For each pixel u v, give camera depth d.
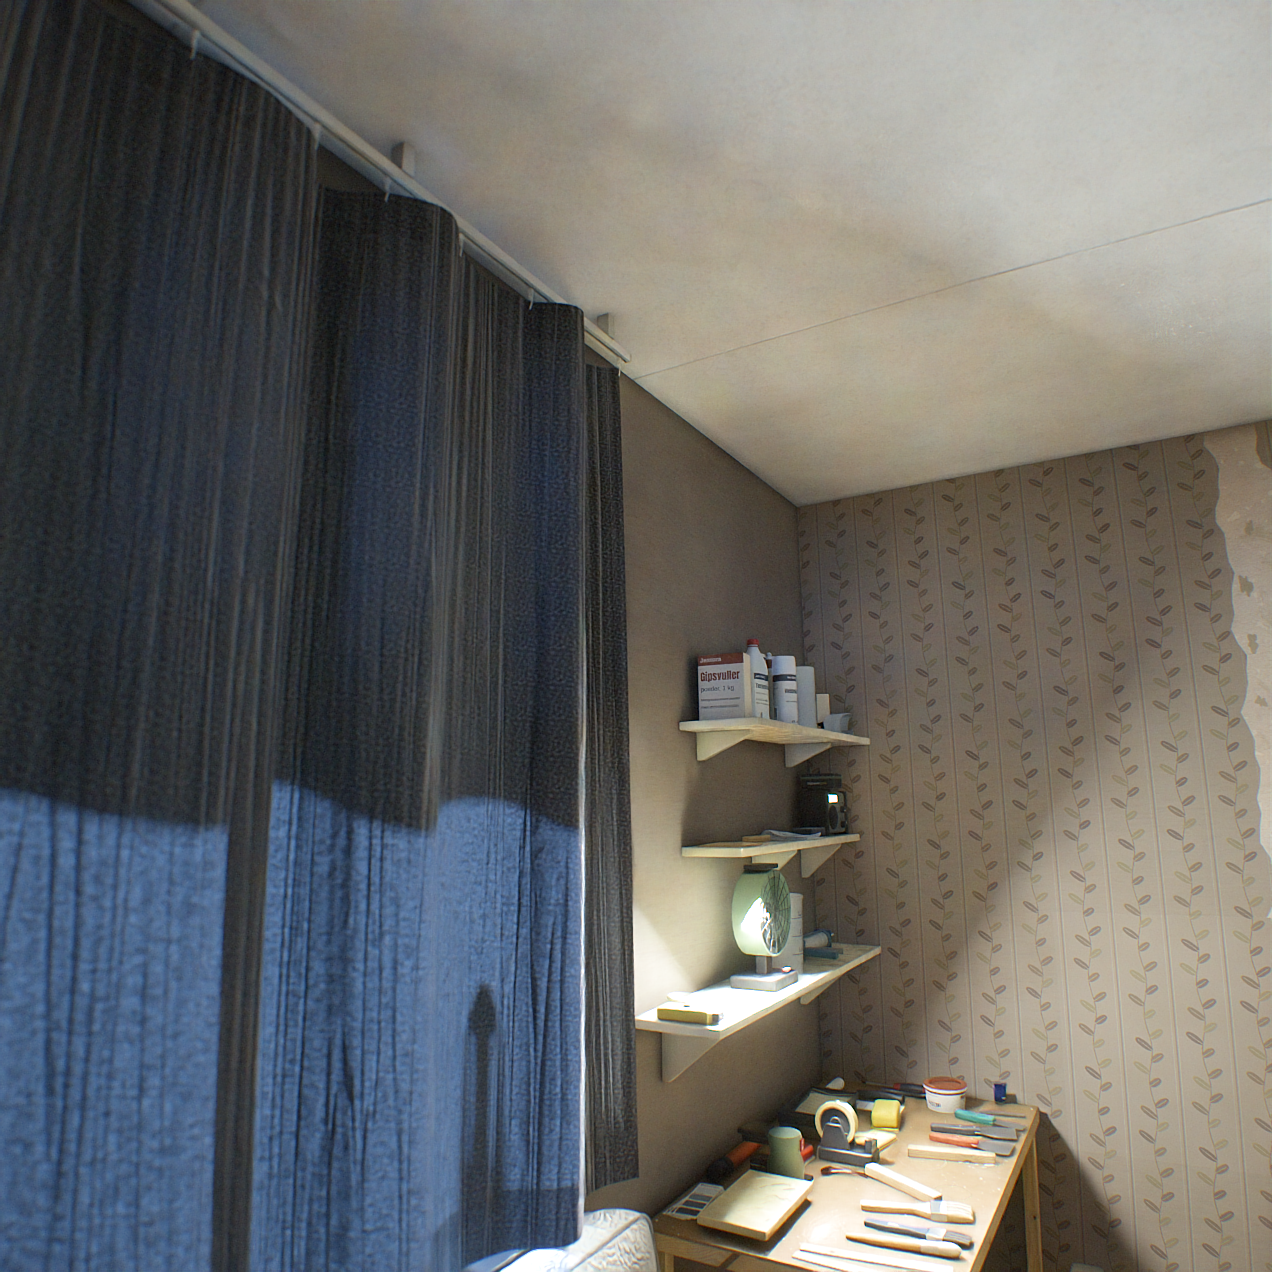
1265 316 1.836
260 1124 1.038
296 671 1.160
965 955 2.550
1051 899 2.456
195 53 1.039
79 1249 0.782
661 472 2.208
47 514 0.875
